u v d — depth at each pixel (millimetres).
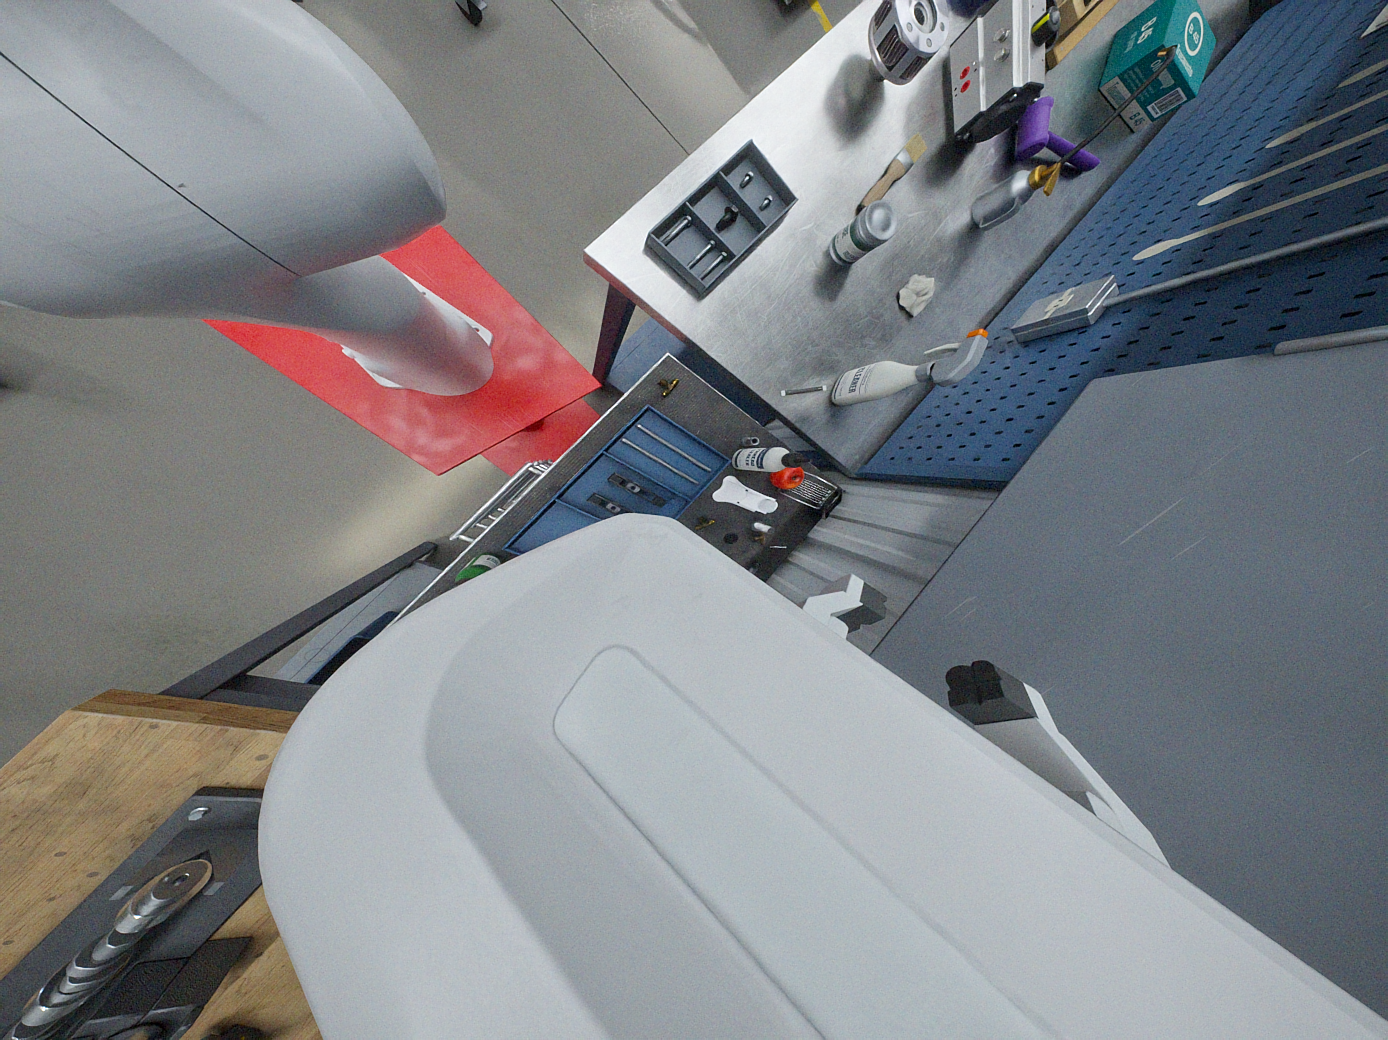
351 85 149
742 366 571
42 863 381
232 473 982
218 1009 483
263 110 138
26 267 139
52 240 136
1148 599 135
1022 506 195
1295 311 368
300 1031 535
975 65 562
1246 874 89
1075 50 696
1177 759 107
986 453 516
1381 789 85
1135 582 141
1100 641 136
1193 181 623
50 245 136
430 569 1057
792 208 543
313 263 192
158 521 948
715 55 1210
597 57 1087
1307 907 82
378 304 268
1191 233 541
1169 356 428
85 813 386
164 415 910
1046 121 644
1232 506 137
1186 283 469
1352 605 105
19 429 827
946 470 546
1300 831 88
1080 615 146
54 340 818
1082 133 758
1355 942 76
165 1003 408
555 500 485
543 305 1180
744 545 655
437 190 194
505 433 519
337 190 165
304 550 1081
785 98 502
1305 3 784
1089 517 169
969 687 97
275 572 1066
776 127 506
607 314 639
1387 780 85
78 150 125
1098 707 125
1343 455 127
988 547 192
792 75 499
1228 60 843
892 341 683
